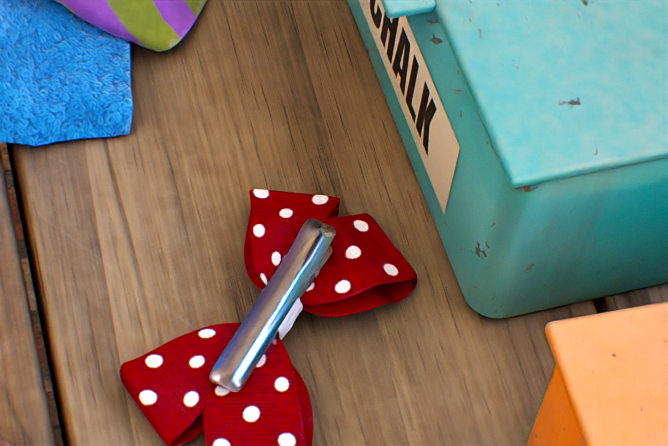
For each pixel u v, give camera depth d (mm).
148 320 471
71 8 502
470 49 443
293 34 525
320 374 467
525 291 468
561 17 450
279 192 486
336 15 530
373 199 497
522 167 425
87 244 482
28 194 489
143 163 497
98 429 453
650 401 395
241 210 491
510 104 435
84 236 483
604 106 437
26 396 456
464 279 475
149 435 454
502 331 478
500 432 462
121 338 468
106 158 497
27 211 487
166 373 453
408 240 491
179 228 487
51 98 495
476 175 450
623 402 394
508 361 473
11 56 495
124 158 497
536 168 425
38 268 478
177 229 487
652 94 440
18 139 491
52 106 494
